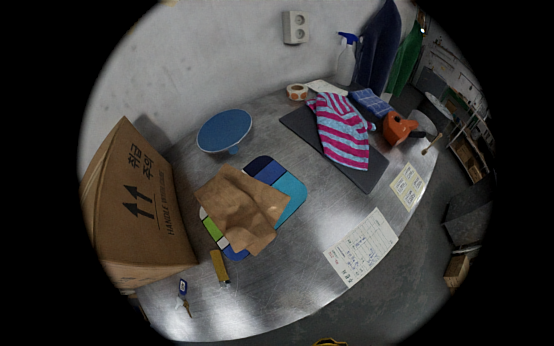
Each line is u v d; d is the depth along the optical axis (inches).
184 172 12.54
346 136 12.86
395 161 12.13
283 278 7.76
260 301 6.72
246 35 10.23
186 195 11.19
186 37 6.73
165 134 13.17
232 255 8.57
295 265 8.26
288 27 10.55
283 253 8.77
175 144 14.88
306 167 12.24
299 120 15.08
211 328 4.59
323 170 12.02
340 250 8.57
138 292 4.26
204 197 9.16
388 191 10.57
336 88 18.62
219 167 12.63
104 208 2.19
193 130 15.88
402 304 19.38
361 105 16.99
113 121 6.14
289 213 10.21
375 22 12.54
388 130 12.74
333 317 23.16
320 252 8.65
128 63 3.99
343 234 9.19
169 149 14.54
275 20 9.91
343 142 12.77
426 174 11.00
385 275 28.33
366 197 10.51
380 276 28.58
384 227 9.00
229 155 13.29
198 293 6.52
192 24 5.92
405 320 13.78
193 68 10.02
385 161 12.00
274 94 18.54
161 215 7.25
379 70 21.58
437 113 30.02
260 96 18.51
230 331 4.75
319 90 18.23
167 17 3.48
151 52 5.30
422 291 19.16
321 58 17.87
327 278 7.55
